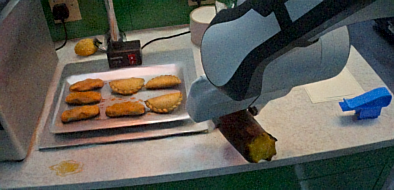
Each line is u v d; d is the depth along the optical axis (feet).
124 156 2.238
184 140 2.318
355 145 2.157
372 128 2.261
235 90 1.144
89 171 2.151
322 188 2.490
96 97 2.577
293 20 0.841
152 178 2.115
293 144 2.216
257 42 0.976
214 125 1.967
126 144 2.322
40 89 2.619
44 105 2.718
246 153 1.817
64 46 3.470
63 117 2.426
